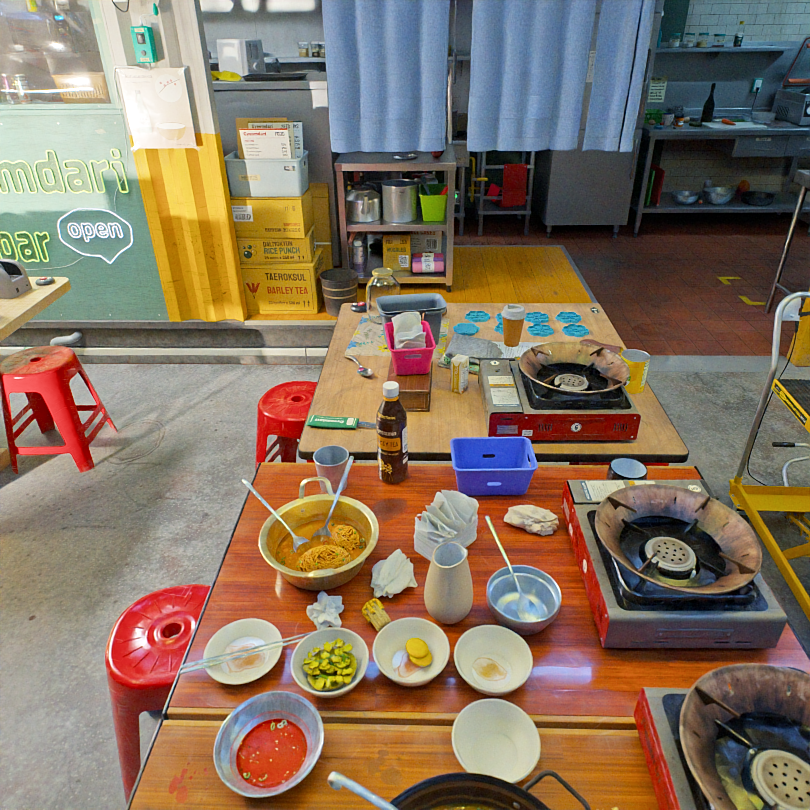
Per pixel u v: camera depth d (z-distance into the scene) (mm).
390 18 2818
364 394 1768
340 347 2025
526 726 921
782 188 5939
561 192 5292
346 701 991
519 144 3082
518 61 2884
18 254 3310
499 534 1309
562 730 947
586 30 2826
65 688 1840
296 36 5418
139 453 2845
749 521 2416
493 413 1560
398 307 2027
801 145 5116
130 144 3013
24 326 3502
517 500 1401
